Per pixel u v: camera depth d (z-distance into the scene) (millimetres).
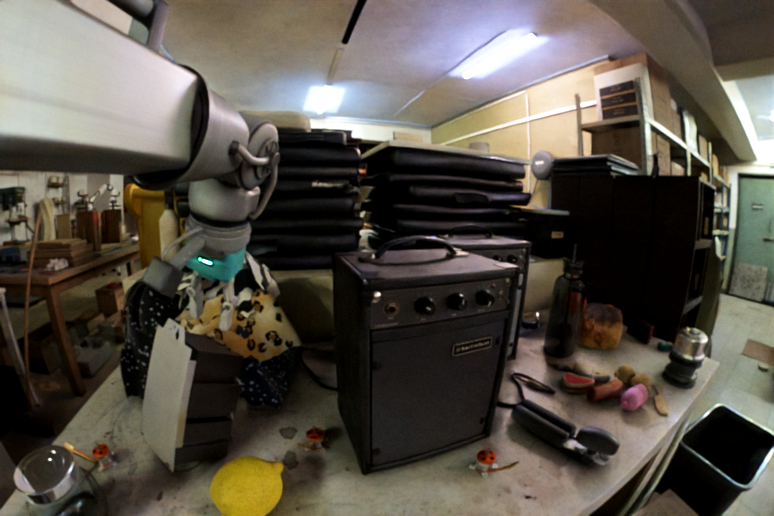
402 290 296
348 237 802
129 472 231
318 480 307
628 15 975
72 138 64
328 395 508
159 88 107
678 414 325
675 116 1524
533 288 945
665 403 360
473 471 324
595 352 619
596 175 900
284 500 265
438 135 5444
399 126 5472
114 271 3893
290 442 374
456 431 355
